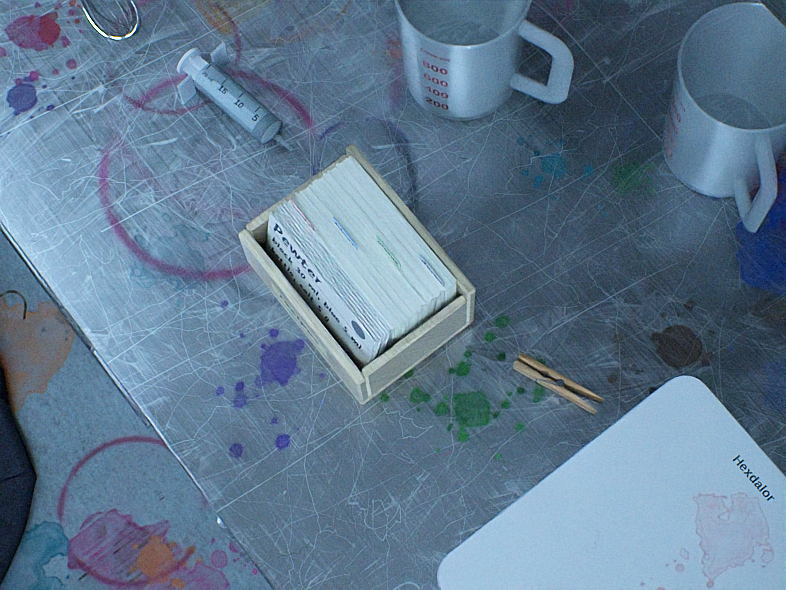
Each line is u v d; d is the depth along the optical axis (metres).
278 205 1.184
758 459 1.159
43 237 1.251
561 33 1.296
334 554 1.165
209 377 1.211
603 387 1.200
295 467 1.187
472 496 1.176
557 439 1.188
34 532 2.088
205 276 1.237
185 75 1.293
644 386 1.199
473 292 1.149
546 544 1.143
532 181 1.255
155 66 1.296
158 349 1.219
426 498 1.177
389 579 1.158
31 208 1.259
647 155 1.259
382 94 1.283
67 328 2.177
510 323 1.218
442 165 1.261
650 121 1.269
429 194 1.254
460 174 1.259
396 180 1.258
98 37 1.306
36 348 2.169
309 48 1.298
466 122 1.273
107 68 1.297
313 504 1.177
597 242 1.237
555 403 1.197
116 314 1.229
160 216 1.254
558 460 1.183
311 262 1.150
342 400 1.202
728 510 1.148
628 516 1.148
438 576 1.138
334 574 1.161
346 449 1.190
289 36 1.302
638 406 1.174
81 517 2.093
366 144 1.269
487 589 1.134
